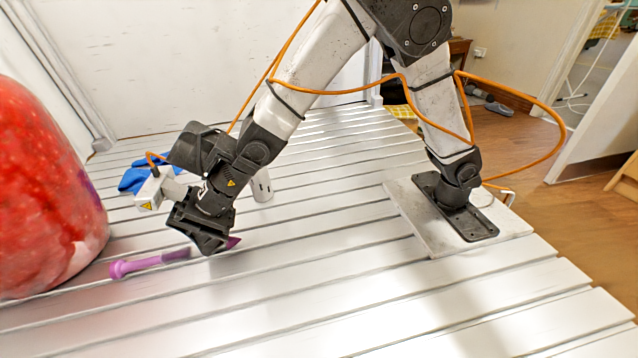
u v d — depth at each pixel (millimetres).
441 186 475
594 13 1830
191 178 678
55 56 708
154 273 445
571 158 1448
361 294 386
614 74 1176
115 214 581
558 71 2081
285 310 375
